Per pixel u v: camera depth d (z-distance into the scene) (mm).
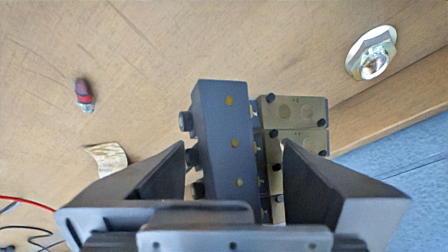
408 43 254
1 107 272
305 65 264
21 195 452
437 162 265
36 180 412
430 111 262
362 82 294
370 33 237
